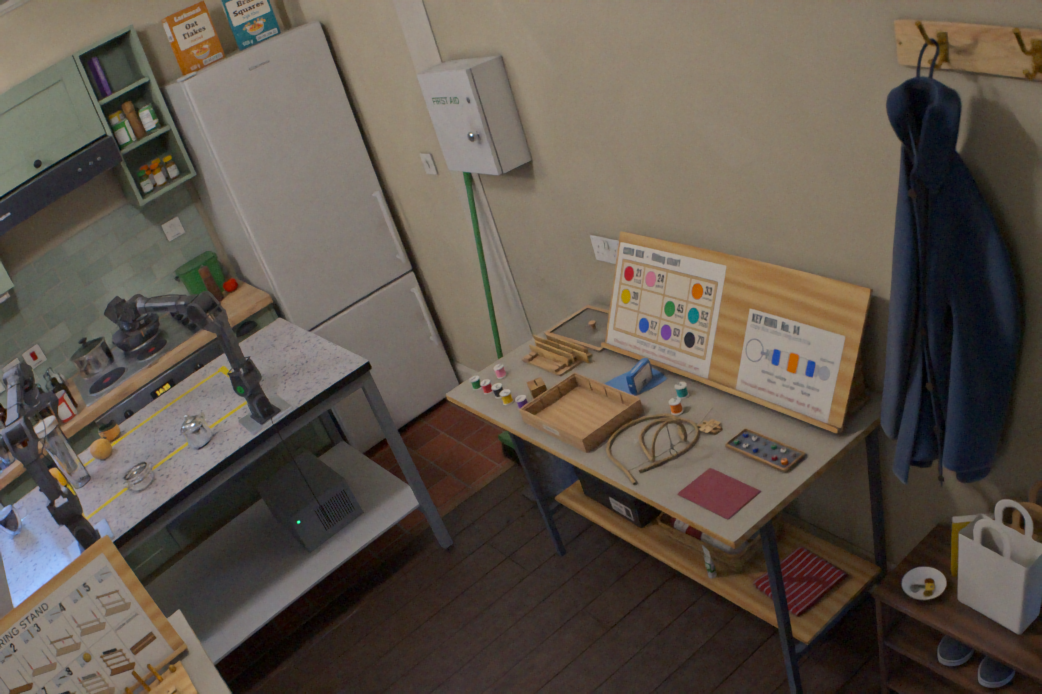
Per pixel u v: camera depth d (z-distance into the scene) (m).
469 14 2.255
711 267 2.177
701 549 2.580
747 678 2.539
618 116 2.135
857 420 2.056
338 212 3.225
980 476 1.929
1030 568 1.793
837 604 2.389
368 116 3.086
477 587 3.046
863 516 2.501
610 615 2.826
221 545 3.168
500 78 2.321
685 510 1.934
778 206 1.965
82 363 3.012
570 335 2.641
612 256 2.552
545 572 3.033
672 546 2.681
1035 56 1.273
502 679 2.712
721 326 2.197
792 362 2.064
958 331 1.658
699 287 2.220
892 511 2.390
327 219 3.204
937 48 1.354
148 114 2.751
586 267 2.706
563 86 2.200
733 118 1.874
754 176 1.953
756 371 2.147
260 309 3.184
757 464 2.003
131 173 3.004
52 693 1.727
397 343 3.687
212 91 2.631
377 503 3.136
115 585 1.815
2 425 3.011
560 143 2.379
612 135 2.202
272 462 3.536
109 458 2.637
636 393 2.312
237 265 3.435
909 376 1.808
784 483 1.937
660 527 2.755
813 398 2.044
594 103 2.163
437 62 2.517
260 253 3.063
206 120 2.668
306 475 3.069
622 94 2.068
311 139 3.001
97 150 2.548
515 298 3.162
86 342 3.043
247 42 2.813
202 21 2.680
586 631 2.794
